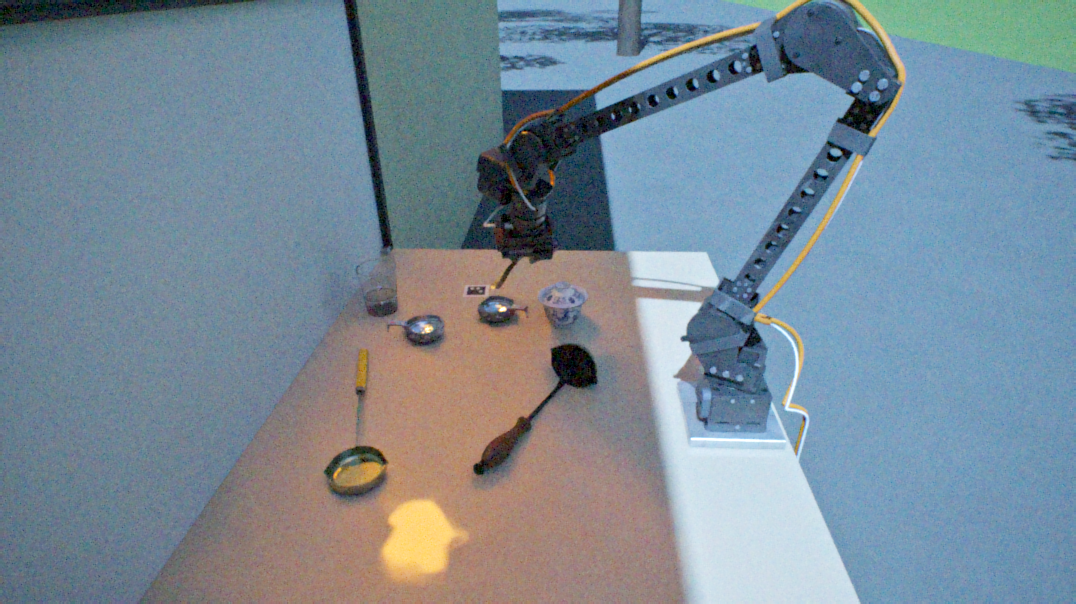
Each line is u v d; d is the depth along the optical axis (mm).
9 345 503
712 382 867
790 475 815
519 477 820
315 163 1093
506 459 850
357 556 711
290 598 663
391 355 1086
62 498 558
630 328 1156
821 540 722
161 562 696
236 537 737
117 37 616
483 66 4029
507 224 957
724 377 844
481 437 891
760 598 656
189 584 680
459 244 3283
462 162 3334
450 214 3033
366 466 840
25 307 518
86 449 586
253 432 896
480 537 733
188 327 741
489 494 794
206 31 765
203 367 772
